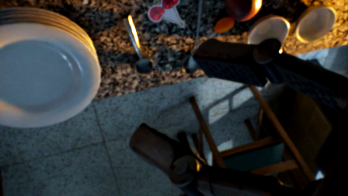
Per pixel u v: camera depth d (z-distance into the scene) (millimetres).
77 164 2469
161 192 3012
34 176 2438
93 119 2210
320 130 2316
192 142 2640
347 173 94
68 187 2624
